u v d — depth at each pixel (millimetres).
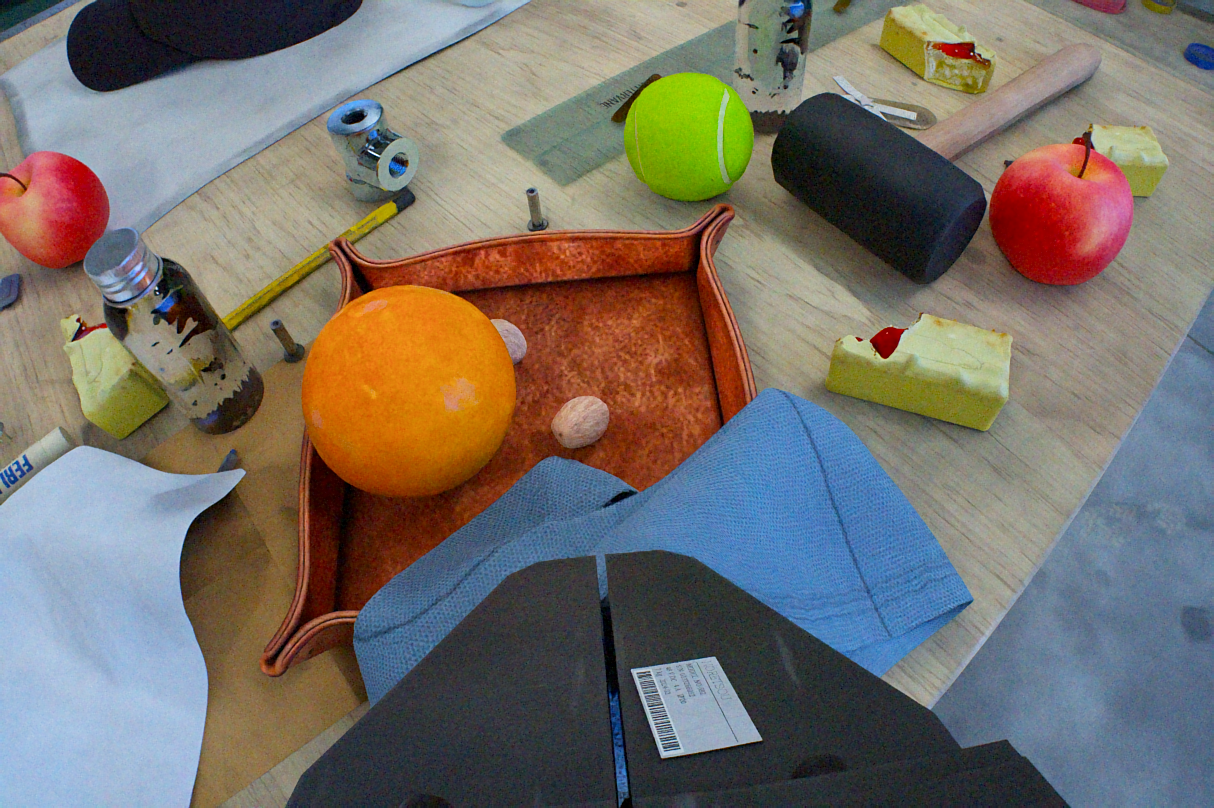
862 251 365
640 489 296
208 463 322
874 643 231
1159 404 1299
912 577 255
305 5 501
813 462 265
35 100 533
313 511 278
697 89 339
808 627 206
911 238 315
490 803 67
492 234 387
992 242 365
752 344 338
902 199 314
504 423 269
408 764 74
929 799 52
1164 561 1125
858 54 465
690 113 336
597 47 482
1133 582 1113
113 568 257
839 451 272
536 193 366
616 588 114
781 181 368
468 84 468
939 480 294
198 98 496
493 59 483
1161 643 1048
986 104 382
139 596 253
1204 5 1891
